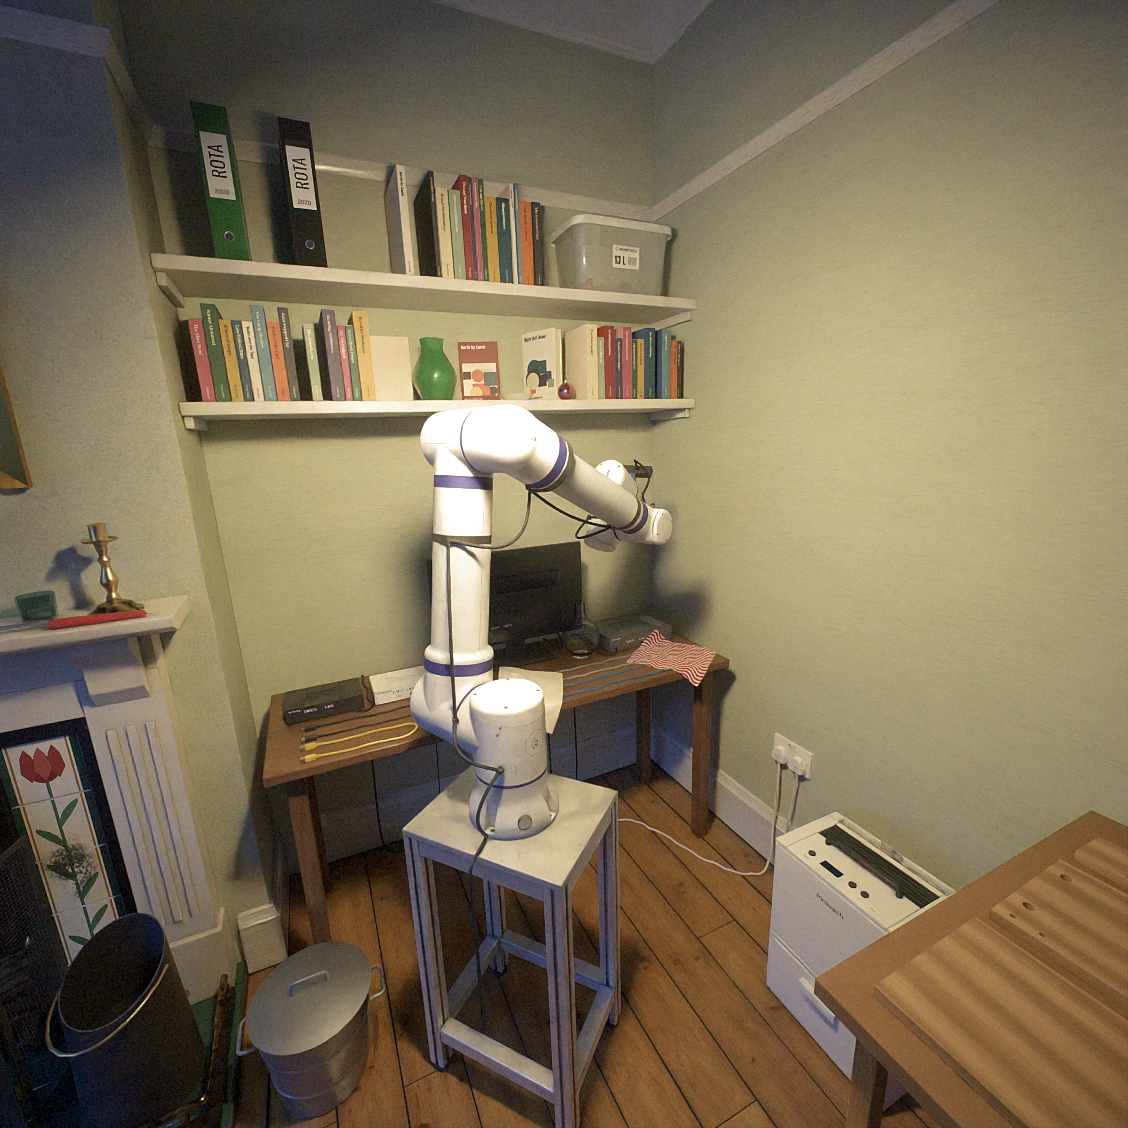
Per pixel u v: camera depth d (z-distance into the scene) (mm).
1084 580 1042
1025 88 1024
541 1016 1437
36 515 1193
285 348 1432
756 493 1768
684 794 2300
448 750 2129
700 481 2008
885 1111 1209
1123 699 1014
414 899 1205
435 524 1185
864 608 1472
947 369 1209
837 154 1371
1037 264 1043
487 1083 1291
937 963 748
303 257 1396
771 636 1792
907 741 1411
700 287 1873
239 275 1343
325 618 1836
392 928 1716
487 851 1094
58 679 1207
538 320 1941
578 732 2378
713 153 1740
